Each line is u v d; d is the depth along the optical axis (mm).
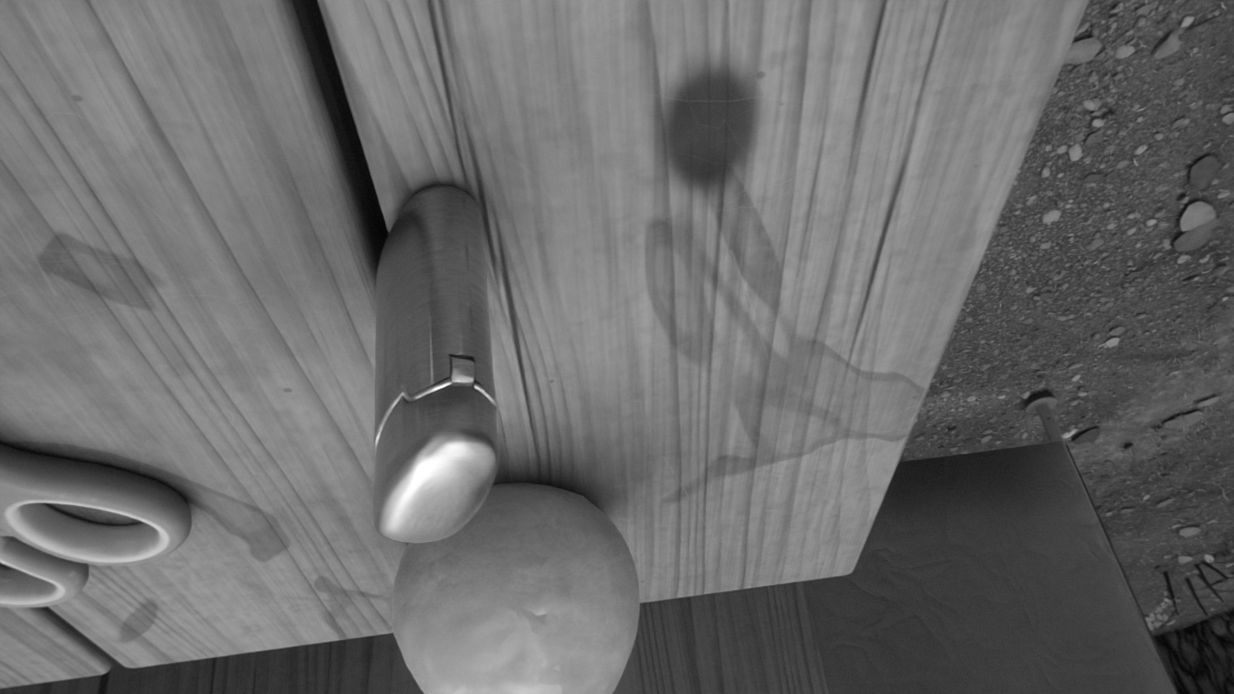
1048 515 1822
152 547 282
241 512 293
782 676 476
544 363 253
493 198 205
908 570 1773
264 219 201
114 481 260
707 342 256
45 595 295
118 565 309
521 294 230
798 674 477
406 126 187
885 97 197
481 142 192
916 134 206
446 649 263
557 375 259
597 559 273
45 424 246
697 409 281
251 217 200
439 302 180
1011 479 1865
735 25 178
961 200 225
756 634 488
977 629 1712
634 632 282
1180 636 3396
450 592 264
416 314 180
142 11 161
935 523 1821
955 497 1848
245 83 174
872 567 1777
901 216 226
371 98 181
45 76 168
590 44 178
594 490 311
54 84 169
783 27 180
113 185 189
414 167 195
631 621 279
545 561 265
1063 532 1803
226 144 184
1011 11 184
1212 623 3336
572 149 197
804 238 228
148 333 224
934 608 1733
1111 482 2348
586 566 270
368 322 231
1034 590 1745
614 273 229
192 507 287
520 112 188
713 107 193
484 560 265
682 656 482
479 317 182
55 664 363
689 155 202
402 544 323
